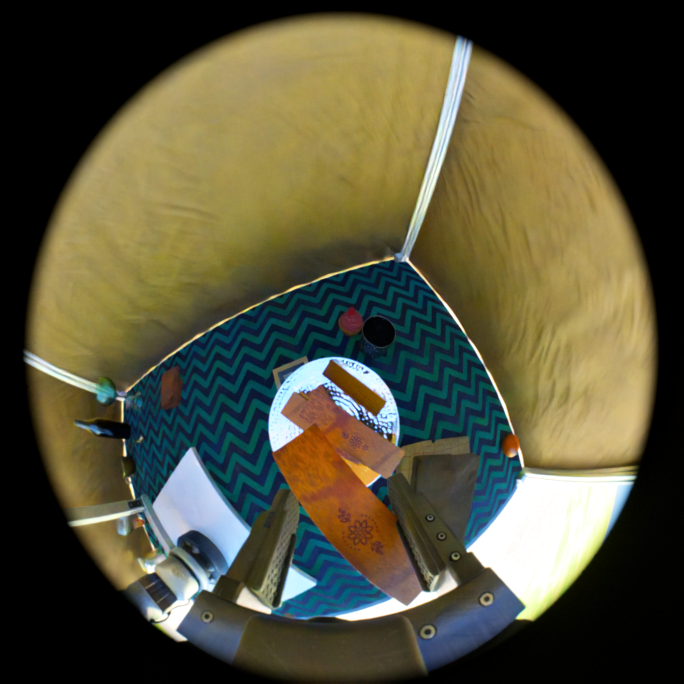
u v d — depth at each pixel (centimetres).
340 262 46.3
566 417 11.2
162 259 17.3
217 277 29.8
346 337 40.2
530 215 10.6
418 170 24.5
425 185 27.9
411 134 15.1
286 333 40.4
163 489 18.2
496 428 30.0
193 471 23.1
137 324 20.8
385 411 31.6
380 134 15.5
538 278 15.0
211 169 11.3
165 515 14.2
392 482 7.7
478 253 27.6
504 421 30.6
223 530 18.0
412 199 33.0
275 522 5.2
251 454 28.5
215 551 13.5
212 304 35.0
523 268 17.8
